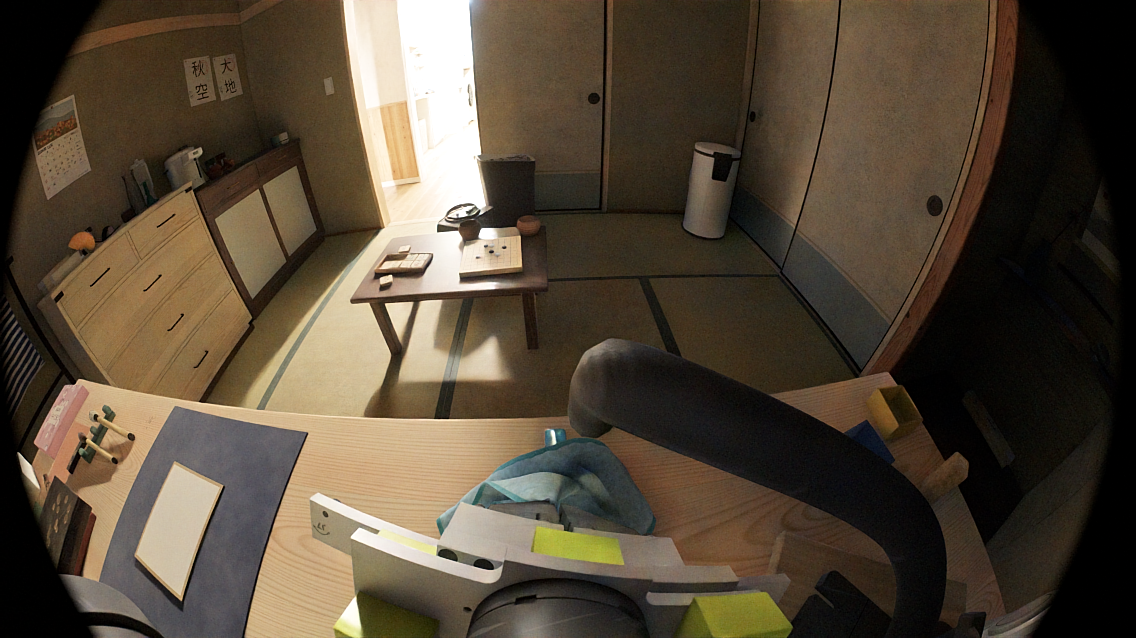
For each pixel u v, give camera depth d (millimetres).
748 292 1693
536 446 289
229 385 1183
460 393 1223
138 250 686
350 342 1429
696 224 2126
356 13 2074
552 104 1983
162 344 839
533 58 1777
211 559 159
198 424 266
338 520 100
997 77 286
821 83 1197
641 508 238
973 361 972
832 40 1006
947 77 497
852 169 1143
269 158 1555
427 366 1324
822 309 1490
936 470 192
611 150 2171
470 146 4586
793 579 170
